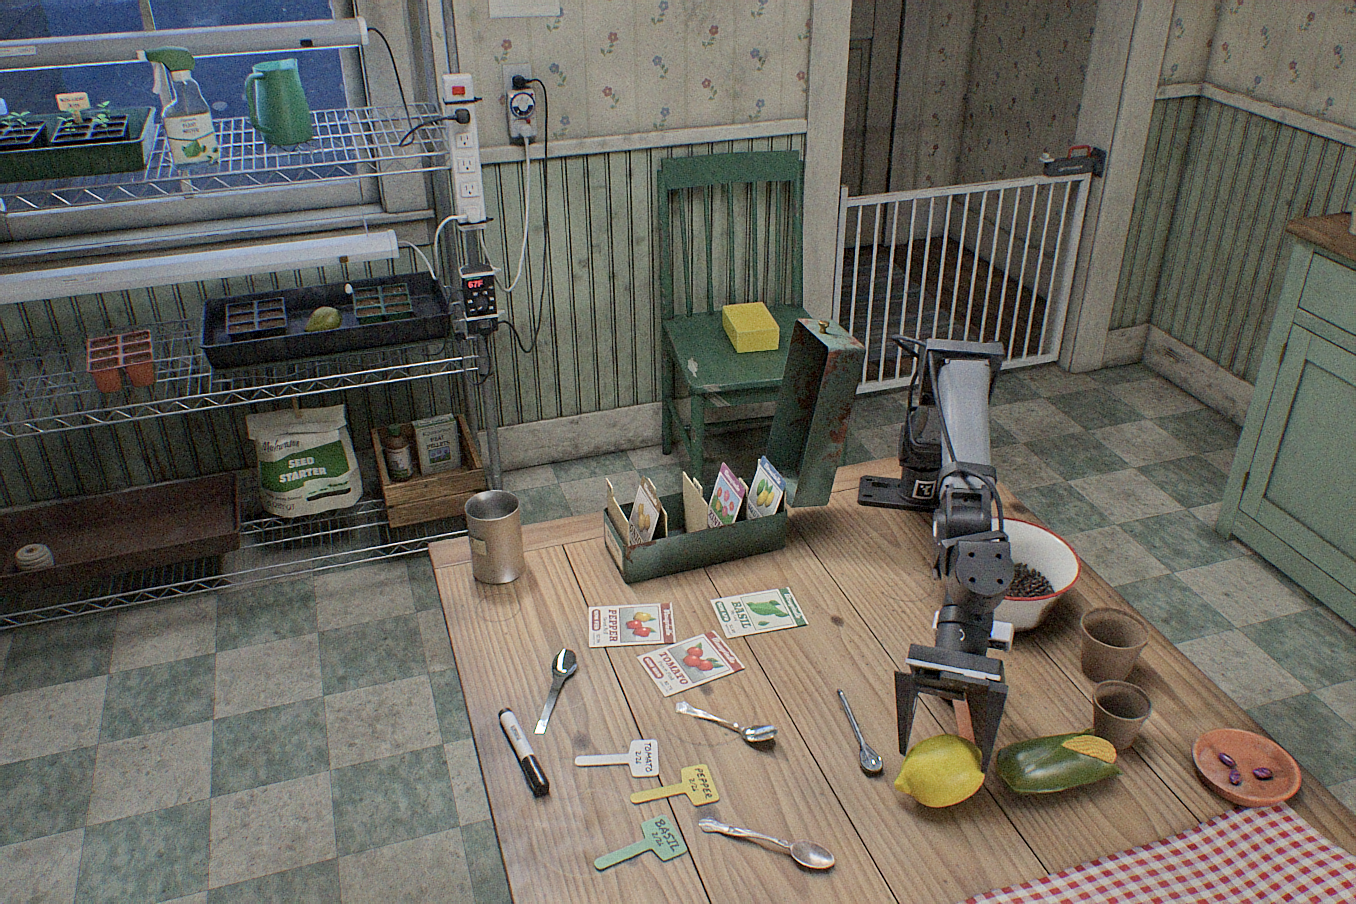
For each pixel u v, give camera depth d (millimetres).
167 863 2096
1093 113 3464
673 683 1417
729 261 3188
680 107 2930
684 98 2922
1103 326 3738
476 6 2652
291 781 2268
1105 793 1263
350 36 2282
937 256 4738
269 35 2239
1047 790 1239
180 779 2273
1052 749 1238
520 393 3181
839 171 3147
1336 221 2560
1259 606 2734
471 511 1594
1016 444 3403
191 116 2139
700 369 2829
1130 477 3240
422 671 2548
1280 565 2805
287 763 2310
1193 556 2911
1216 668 2544
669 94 2904
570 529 1713
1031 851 1196
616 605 1555
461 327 2656
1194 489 3184
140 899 2028
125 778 2276
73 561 2636
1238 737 1318
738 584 1594
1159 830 1218
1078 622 1519
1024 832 1217
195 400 2892
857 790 1269
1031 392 3689
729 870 1177
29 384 2739
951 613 1244
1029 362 3776
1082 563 1633
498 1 2661
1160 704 1384
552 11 2711
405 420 3108
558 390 3216
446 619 1531
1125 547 2946
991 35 4410
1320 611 2716
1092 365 3807
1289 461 2734
